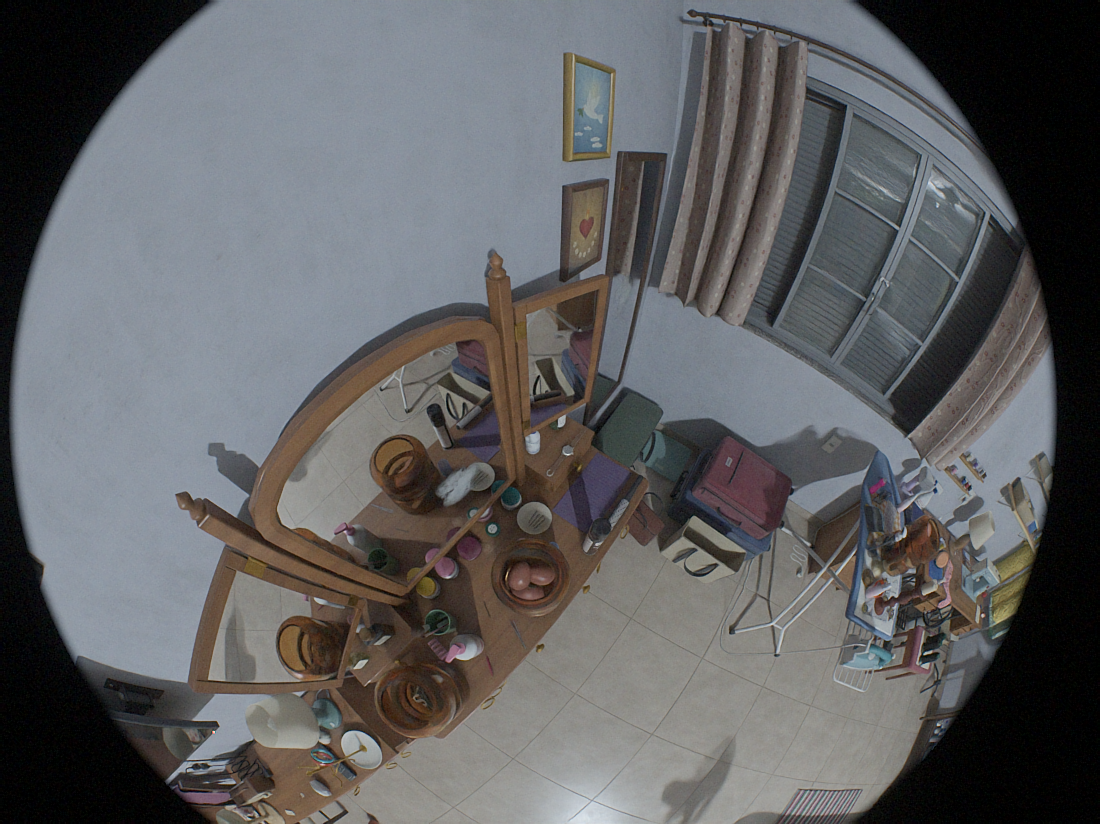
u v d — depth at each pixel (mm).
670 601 1389
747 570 1434
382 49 172
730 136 687
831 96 336
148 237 109
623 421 1797
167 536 218
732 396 1534
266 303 274
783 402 1318
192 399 229
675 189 1044
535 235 619
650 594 1426
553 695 1114
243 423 307
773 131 589
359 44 148
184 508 193
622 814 593
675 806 571
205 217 158
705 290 1164
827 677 851
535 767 844
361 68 177
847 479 1207
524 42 280
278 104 143
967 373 392
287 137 179
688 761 767
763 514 1208
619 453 1670
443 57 232
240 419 301
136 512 168
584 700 1088
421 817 562
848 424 1074
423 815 575
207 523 221
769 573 1396
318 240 291
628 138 664
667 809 567
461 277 525
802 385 1186
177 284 165
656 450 1971
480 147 387
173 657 195
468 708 598
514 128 405
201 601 278
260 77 101
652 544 1606
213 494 288
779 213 756
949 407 509
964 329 399
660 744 872
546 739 953
